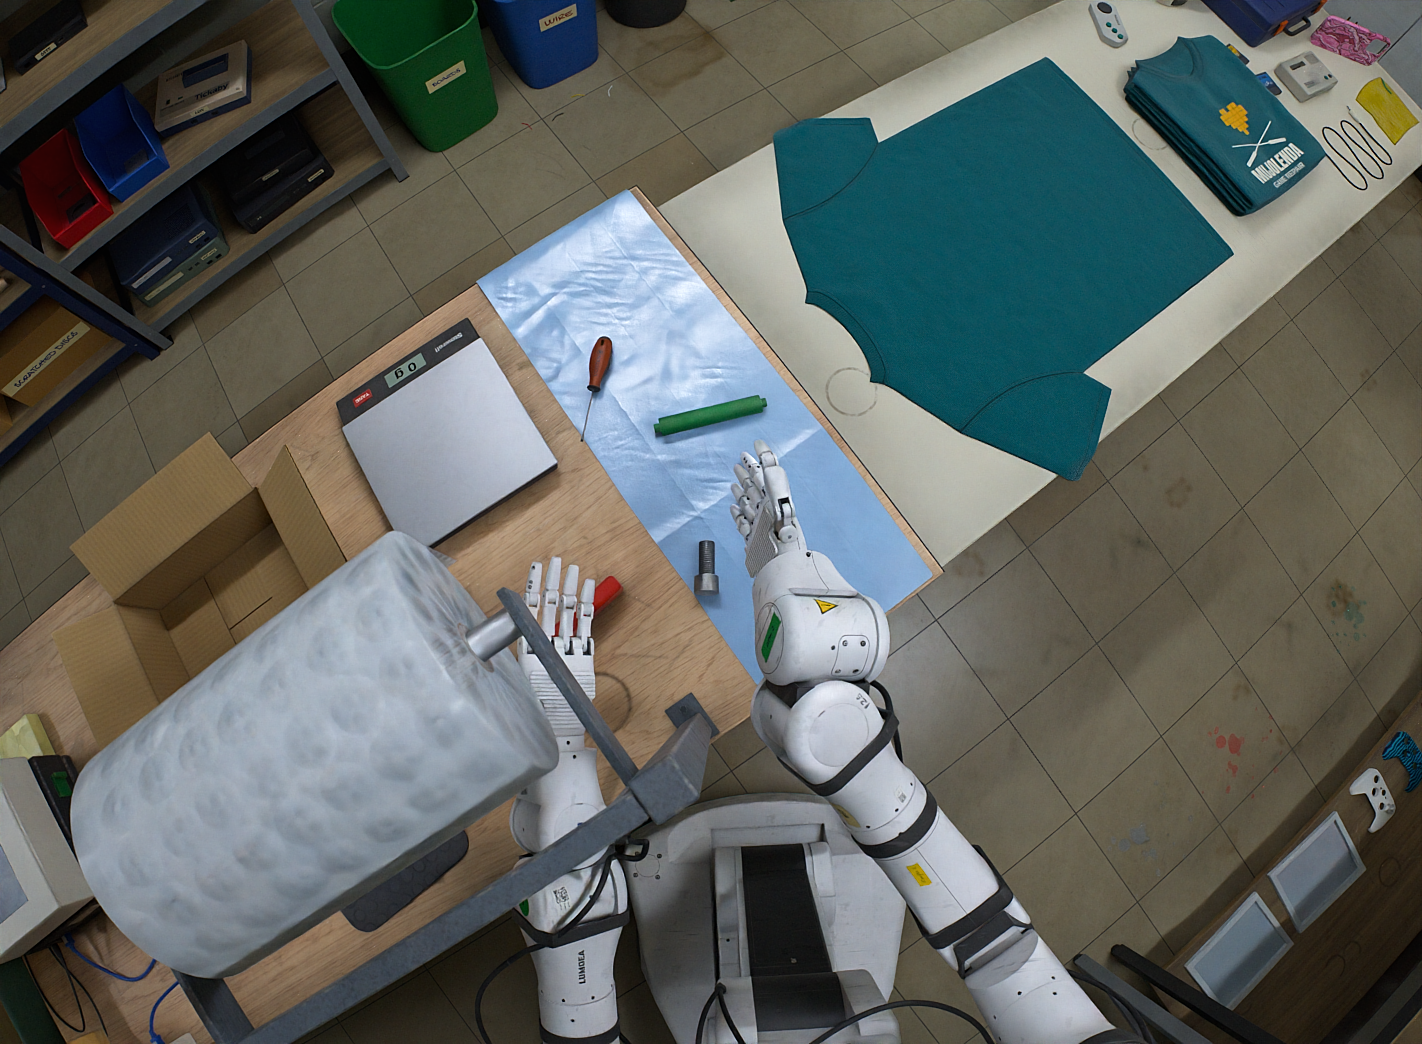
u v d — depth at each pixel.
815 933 1.028
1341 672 1.800
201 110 1.539
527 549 0.977
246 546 0.972
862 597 0.669
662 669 0.947
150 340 1.994
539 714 0.598
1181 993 1.336
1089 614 1.838
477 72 1.909
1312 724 1.772
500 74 2.177
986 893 0.679
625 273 1.057
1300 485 1.911
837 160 1.186
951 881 0.672
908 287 1.138
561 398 1.017
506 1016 1.630
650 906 1.347
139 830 0.402
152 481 0.838
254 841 0.411
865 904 1.348
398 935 0.873
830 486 0.994
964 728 1.782
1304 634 1.823
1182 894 1.686
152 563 0.862
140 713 0.815
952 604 1.843
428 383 0.985
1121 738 1.773
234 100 1.555
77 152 1.463
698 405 1.016
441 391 0.982
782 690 0.644
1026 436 1.090
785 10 2.233
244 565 0.967
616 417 1.013
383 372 1.012
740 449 1.004
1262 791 1.737
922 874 0.668
